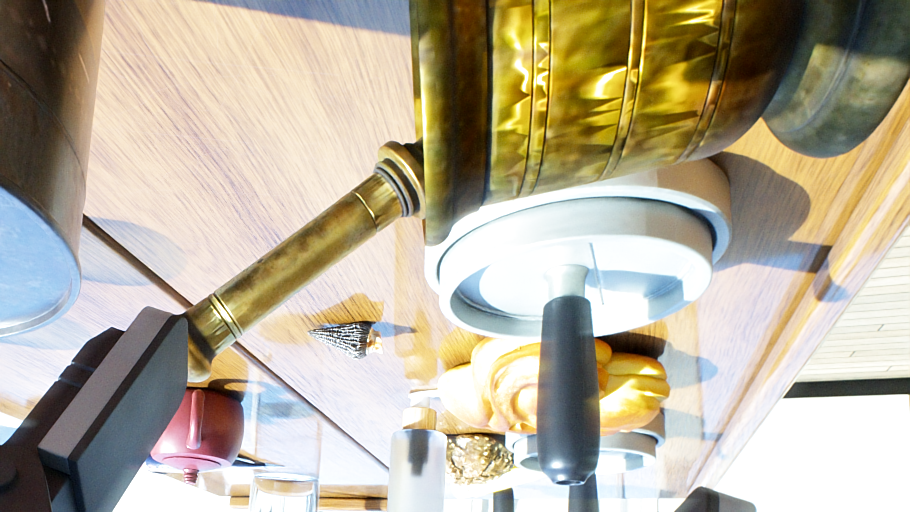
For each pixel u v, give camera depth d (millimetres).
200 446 678
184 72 284
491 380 515
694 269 344
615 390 513
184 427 675
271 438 860
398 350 554
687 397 611
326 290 463
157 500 3457
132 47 274
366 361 582
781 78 176
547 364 351
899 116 280
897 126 285
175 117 311
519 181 199
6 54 139
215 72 283
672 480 916
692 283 347
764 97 178
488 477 792
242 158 336
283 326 525
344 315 498
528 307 404
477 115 181
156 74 287
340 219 201
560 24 170
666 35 168
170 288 486
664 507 2567
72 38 158
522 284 378
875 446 2342
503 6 171
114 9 257
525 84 177
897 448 2317
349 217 201
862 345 2179
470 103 179
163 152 335
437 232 206
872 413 2360
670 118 181
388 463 938
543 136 185
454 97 176
